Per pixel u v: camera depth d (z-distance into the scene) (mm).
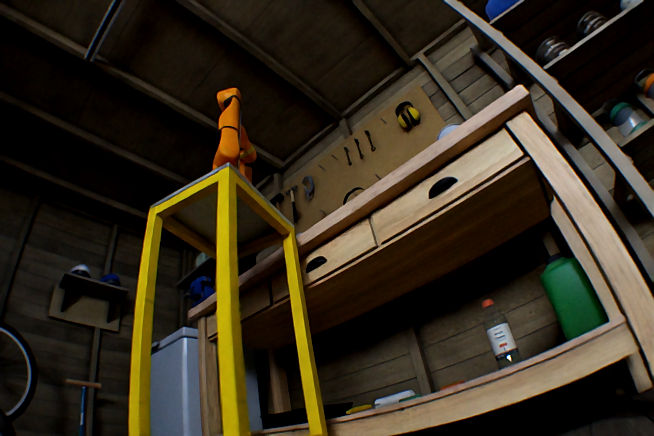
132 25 1573
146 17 1560
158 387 1707
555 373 580
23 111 1708
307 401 822
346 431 877
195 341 1715
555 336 1042
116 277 2381
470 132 881
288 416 1198
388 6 1768
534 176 868
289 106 2278
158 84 1924
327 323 1583
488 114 856
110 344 2331
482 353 1220
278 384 1724
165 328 2807
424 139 1751
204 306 1556
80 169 2315
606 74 966
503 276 1278
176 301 3054
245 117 2281
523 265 1232
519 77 1349
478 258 1386
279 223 1090
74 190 2389
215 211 1037
